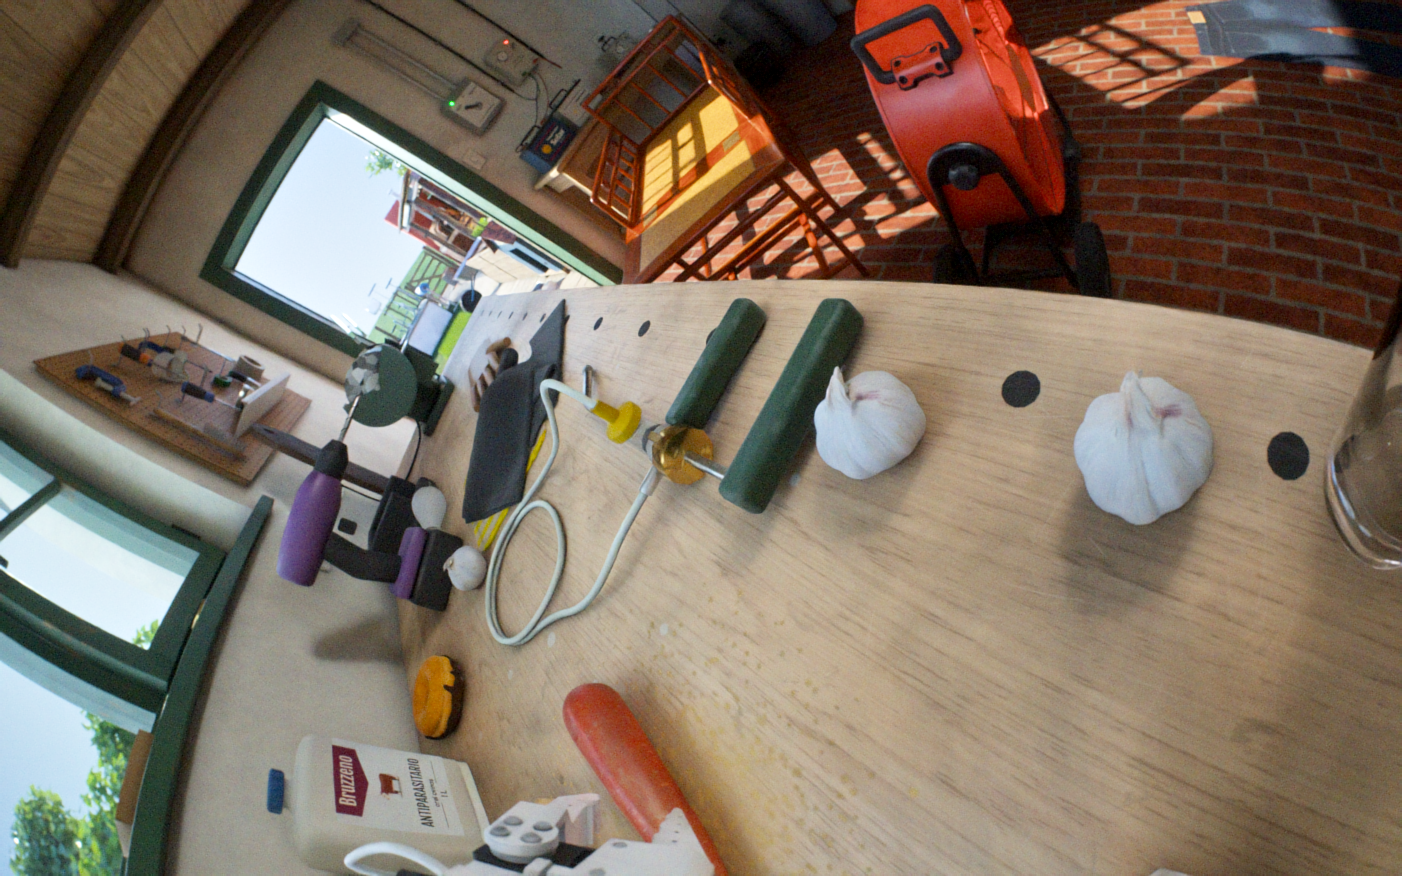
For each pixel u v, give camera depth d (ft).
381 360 3.098
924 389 0.790
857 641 0.698
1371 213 1.378
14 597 0.692
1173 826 0.299
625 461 1.355
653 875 0.348
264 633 1.690
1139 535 0.475
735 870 0.640
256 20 4.049
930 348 0.810
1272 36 1.966
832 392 0.718
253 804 0.923
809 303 1.079
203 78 3.896
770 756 0.705
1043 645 0.512
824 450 0.751
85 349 2.075
